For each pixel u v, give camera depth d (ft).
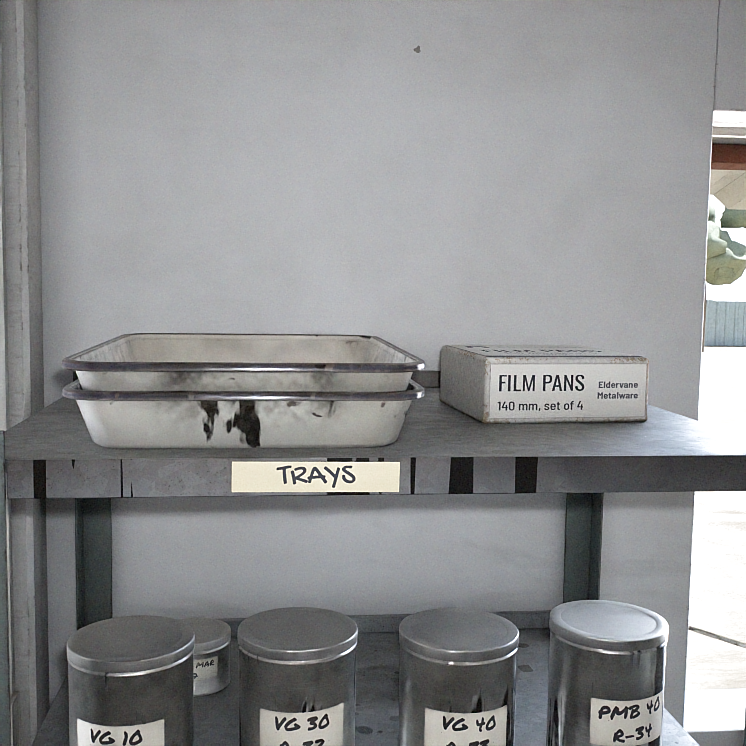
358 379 2.290
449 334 3.773
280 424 2.292
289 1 3.581
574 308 3.820
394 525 3.823
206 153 3.600
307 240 3.674
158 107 3.565
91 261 3.591
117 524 3.697
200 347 3.339
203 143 3.596
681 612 3.999
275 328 3.693
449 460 2.252
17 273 3.313
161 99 3.563
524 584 3.909
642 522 3.941
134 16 3.524
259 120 3.611
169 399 2.211
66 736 2.883
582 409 2.807
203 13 3.550
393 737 2.908
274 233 3.658
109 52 3.526
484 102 3.700
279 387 2.276
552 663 2.732
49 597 3.695
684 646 4.015
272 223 3.653
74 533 3.682
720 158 6.190
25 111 3.285
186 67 3.562
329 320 3.714
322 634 2.596
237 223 3.638
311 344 3.386
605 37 3.729
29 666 3.451
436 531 3.845
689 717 4.187
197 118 3.584
